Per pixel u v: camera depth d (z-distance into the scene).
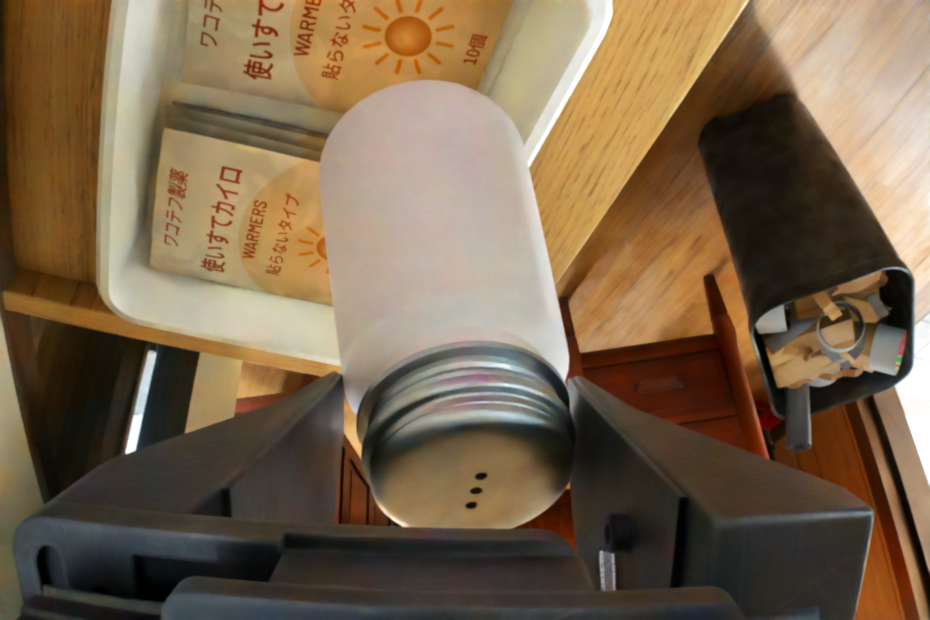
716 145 1.413
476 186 0.163
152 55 0.305
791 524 0.077
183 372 0.740
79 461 0.850
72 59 0.323
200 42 0.316
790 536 0.077
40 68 0.324
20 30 0.306
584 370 1.724
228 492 0.085
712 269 1.817
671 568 0.087
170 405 0.792
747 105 1.440
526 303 0.143
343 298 0.156
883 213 1.675
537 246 0.163
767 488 0.086
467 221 0.153
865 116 1.454
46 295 0.429
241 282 0.413
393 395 0.134
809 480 0.088
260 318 0.420
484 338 0.138
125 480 0.084
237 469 0.091
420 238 0.150
